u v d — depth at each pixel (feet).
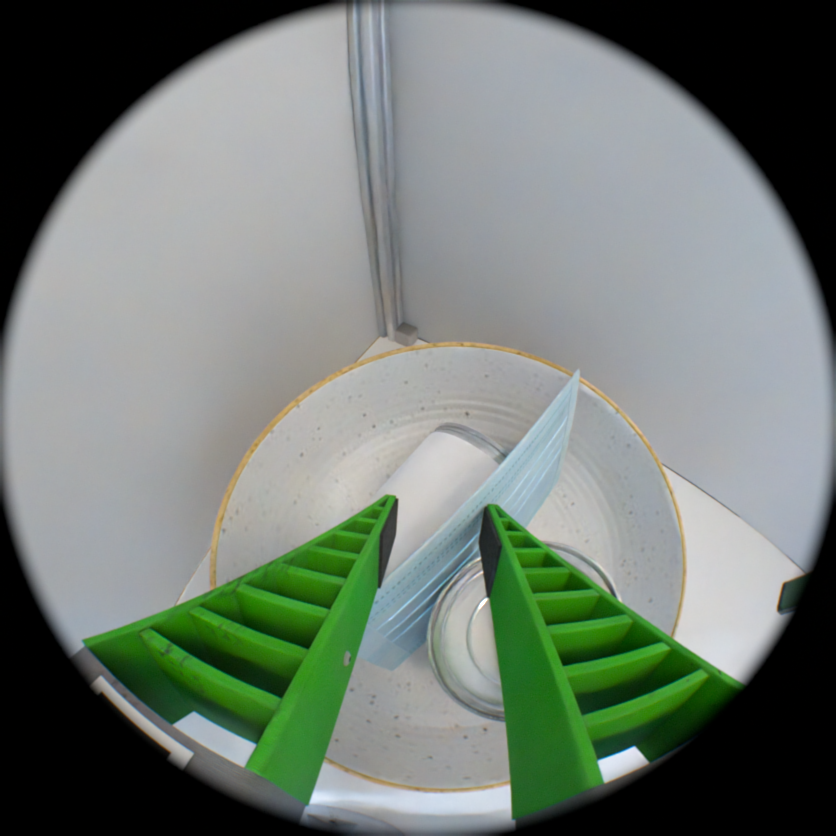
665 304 0.500
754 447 0.513
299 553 0.212
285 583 0.186
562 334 0.753
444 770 0.274
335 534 0.255
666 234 0.385
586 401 0.625
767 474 0.507
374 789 0.356
